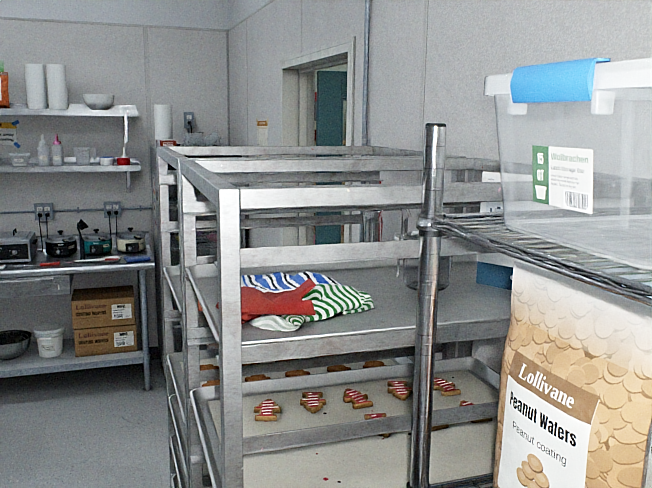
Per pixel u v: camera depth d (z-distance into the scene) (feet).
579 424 2.023
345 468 3.415
